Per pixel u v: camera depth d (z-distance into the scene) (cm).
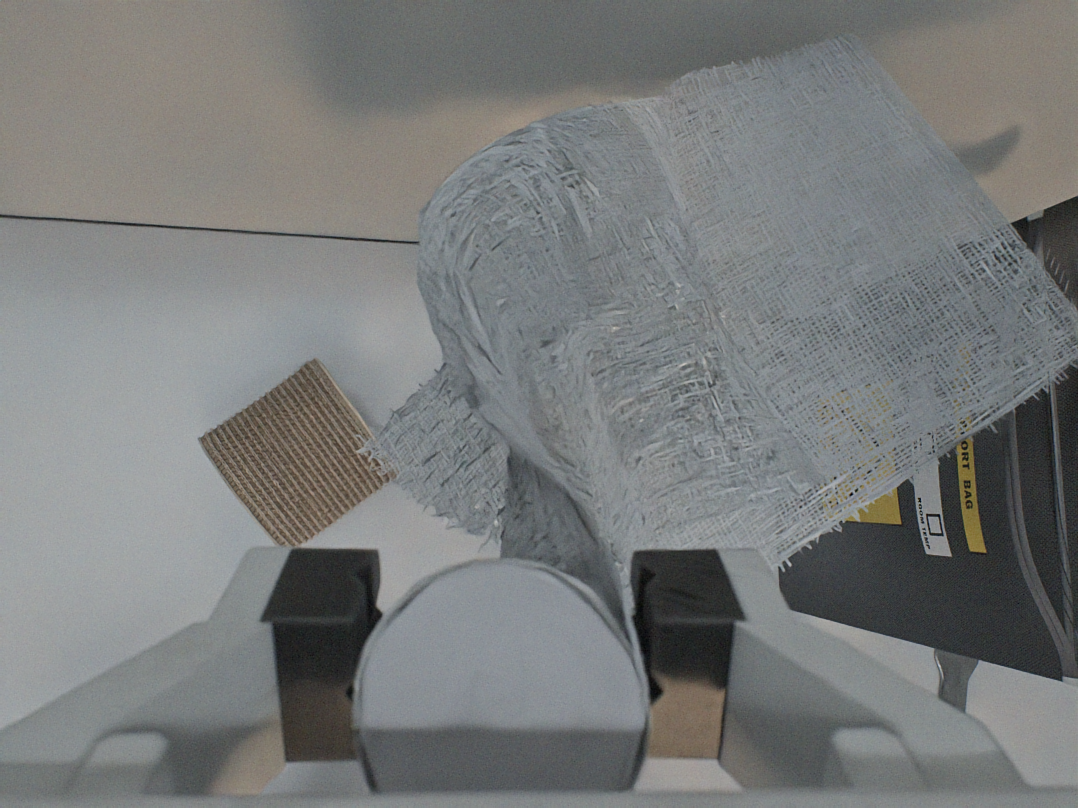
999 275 18.5
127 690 7.7
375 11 23.2
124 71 26.6
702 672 9.3
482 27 24.0
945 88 27.3
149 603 40.2
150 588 40.3
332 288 43.4
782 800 5.8
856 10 23.0
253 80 27.1
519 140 16.0
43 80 27.2
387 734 8.5
